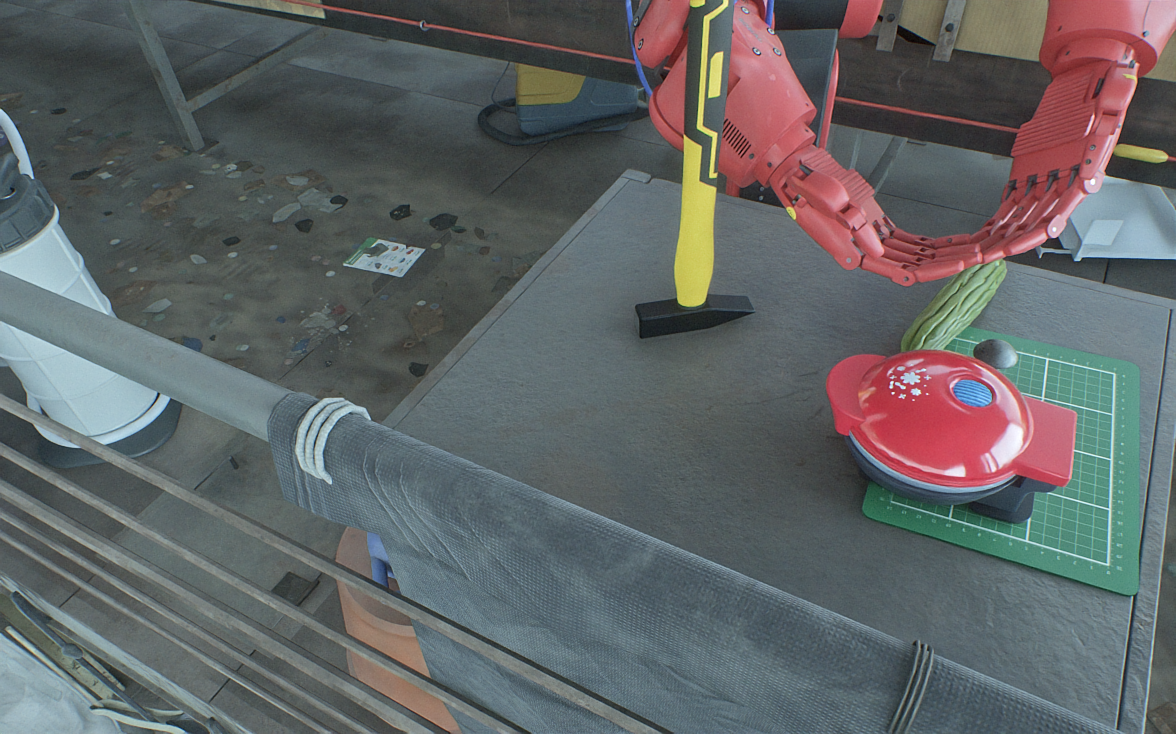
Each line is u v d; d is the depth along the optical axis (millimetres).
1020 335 680
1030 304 707
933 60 1549
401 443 536
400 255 2470
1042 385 636
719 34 518
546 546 483
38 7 4147
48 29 3928
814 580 531
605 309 733
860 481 585
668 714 729
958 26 1460
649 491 589
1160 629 1515
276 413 565
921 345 633
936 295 673
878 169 2341
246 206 2716
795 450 608
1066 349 662
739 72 596
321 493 578
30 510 1194
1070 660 485
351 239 2547
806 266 761
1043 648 491
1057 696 470
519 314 735
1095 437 598
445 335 2205
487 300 2299
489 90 3214
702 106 552
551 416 646
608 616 489
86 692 2122
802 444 612
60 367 1782
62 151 3057
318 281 2405
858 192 631
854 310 714
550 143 2897
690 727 728
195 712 1719
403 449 532
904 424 520
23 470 1949
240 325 2283
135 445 1956
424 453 529
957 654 491
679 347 693
